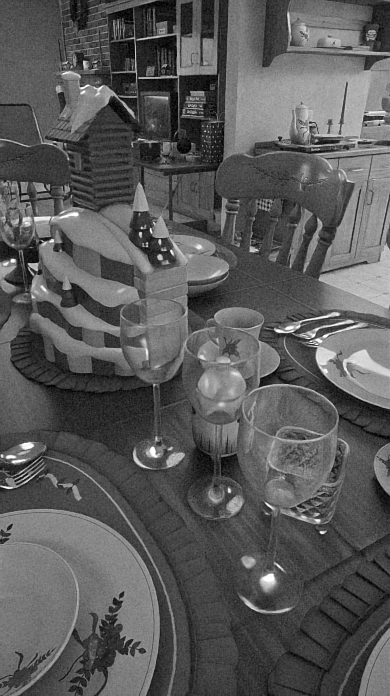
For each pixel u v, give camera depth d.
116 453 0.634
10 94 7.357
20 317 1.004
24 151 1.792
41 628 0.404
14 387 0.771
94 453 0.626
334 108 3.344
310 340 0.910
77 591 0.400
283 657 0.406
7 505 0.548
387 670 0.376
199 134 4.715
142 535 0.512
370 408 0.718
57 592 0.419
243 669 0.399
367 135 3.804
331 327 0.949
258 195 1.564
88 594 0.444
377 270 3.503
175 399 0.744
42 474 0.592
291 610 0.445
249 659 0.406
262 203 3.069
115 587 0.442
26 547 0.441
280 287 1.163
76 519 0.504
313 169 1.392
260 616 0.440
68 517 0.506
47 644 0.386
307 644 0.414
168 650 0.408
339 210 1.243
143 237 0.719
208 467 0.611
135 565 0.456
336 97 3.313
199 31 3.923
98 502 0.553
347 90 3.343
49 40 7.352
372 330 0.900
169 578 0.468
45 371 0.806
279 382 0.788
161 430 0.677
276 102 3.057
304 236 1.404
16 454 0.618
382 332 0.896
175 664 0.398
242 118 2.967
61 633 0.385
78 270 0.764
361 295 3.079
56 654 0.356
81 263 0.763
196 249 1.388
